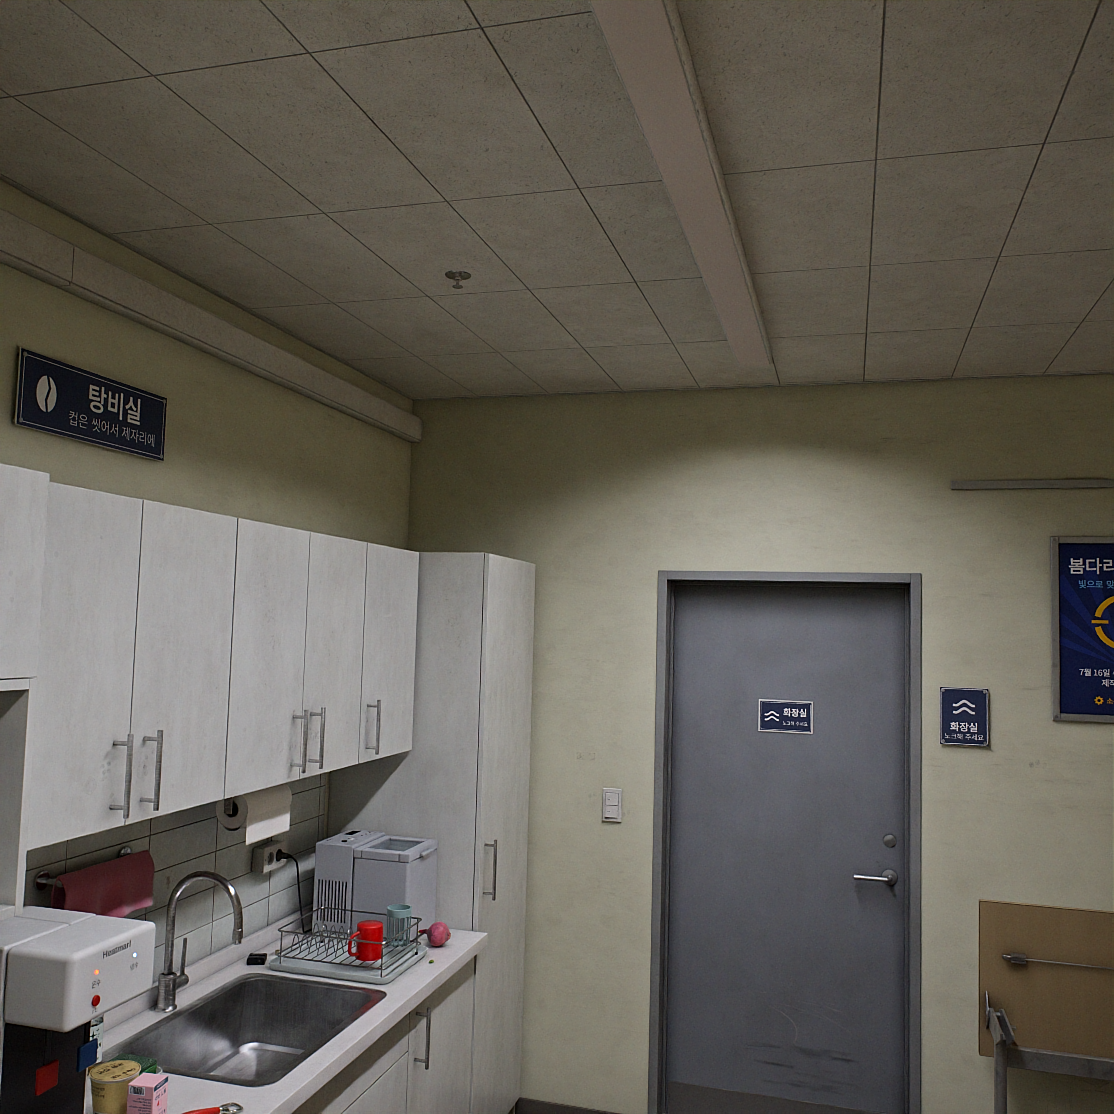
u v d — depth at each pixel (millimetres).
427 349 3475
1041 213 2231
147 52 1690
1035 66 1660
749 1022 3817
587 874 3915
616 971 3856
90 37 1650
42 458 2317
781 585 3879
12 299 2232
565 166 2068
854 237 2395
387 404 3928
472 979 3366
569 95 1790
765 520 3832
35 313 2295
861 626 3816
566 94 1787
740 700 3918
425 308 3023
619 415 4021
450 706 3497
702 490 3907
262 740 2607
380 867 3233
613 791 3903
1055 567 3529
